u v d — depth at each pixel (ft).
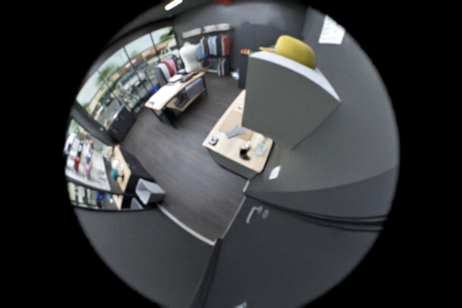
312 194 0.546
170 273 0.891
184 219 4.677
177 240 2.868
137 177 3.710
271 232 1.123
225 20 3.029
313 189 0.598
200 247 3.231
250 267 0.793
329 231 0.318
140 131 7.123
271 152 3.084
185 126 7.028
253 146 3.491
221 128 3.768
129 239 1.002
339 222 0.246
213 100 8.065
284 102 0.867
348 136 0.341
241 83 7.593
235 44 6.102
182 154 6.189
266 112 1.133
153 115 7.804
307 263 0.253
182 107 6.537
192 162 5.993
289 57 0.665
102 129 3.704
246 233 1.978
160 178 5.553
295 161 1.181
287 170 1.325
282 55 0.706
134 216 2.205
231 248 2.089
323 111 0.641
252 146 3.490
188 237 3.591
